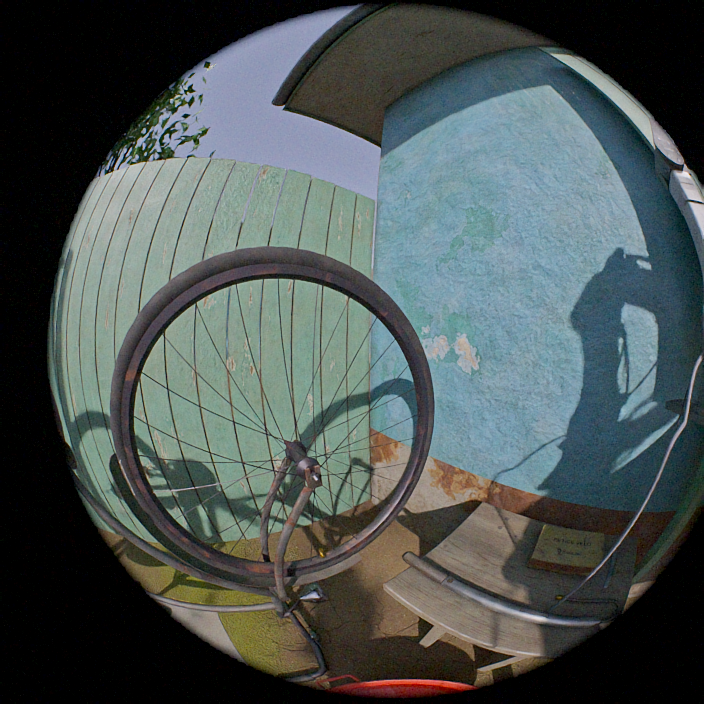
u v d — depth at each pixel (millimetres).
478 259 538
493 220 490
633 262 234
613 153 161
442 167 590
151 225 276
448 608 167
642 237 197
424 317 691
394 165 774
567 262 362
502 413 500
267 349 628
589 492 294
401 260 762
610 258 279
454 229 587
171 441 383
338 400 815
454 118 505
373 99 730
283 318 659
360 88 617
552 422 400
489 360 530
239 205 490
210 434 486
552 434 397
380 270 853
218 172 395
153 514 103
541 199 377
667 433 160
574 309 363
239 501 522
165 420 377
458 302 596
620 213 226
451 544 336
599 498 268
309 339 725
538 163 350
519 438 460
